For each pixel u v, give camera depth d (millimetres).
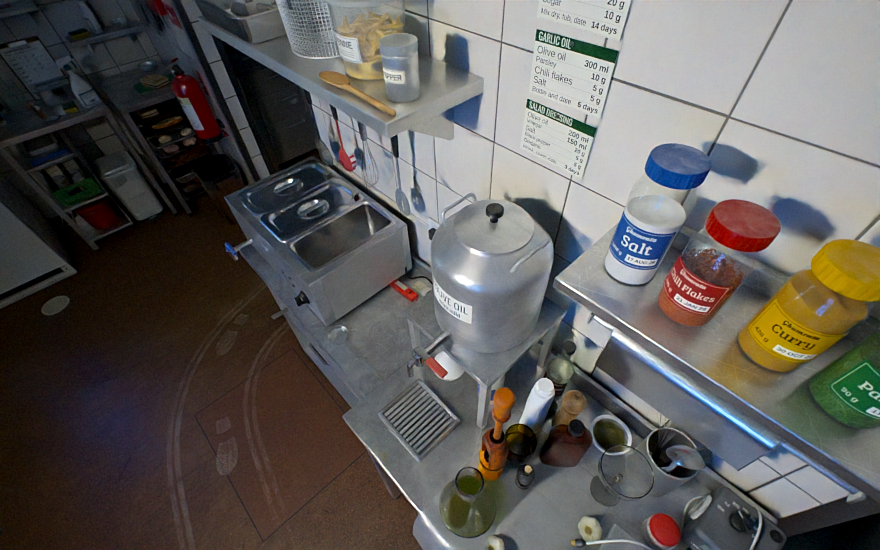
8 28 2358
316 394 2096
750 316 581
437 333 939
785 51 459
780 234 565
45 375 2218
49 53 2502
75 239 2946
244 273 2672
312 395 2093
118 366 2241
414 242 1452
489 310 774
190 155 2936
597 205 769
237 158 2831
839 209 501
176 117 2757
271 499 1779
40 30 2446
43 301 2568
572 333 1048
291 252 1239
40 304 2552
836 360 479
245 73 2642
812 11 427
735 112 526
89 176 2622
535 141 788
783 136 504
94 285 2644
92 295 2588
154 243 2891
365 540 1667
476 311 784
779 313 477
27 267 2486
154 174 3291
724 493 857
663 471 836
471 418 1074
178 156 2946
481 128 887
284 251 1247
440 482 974
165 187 3333
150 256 2805
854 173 472
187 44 2214
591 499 939
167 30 2362
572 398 919
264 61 935
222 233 2939
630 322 580
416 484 973
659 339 560
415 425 1046
